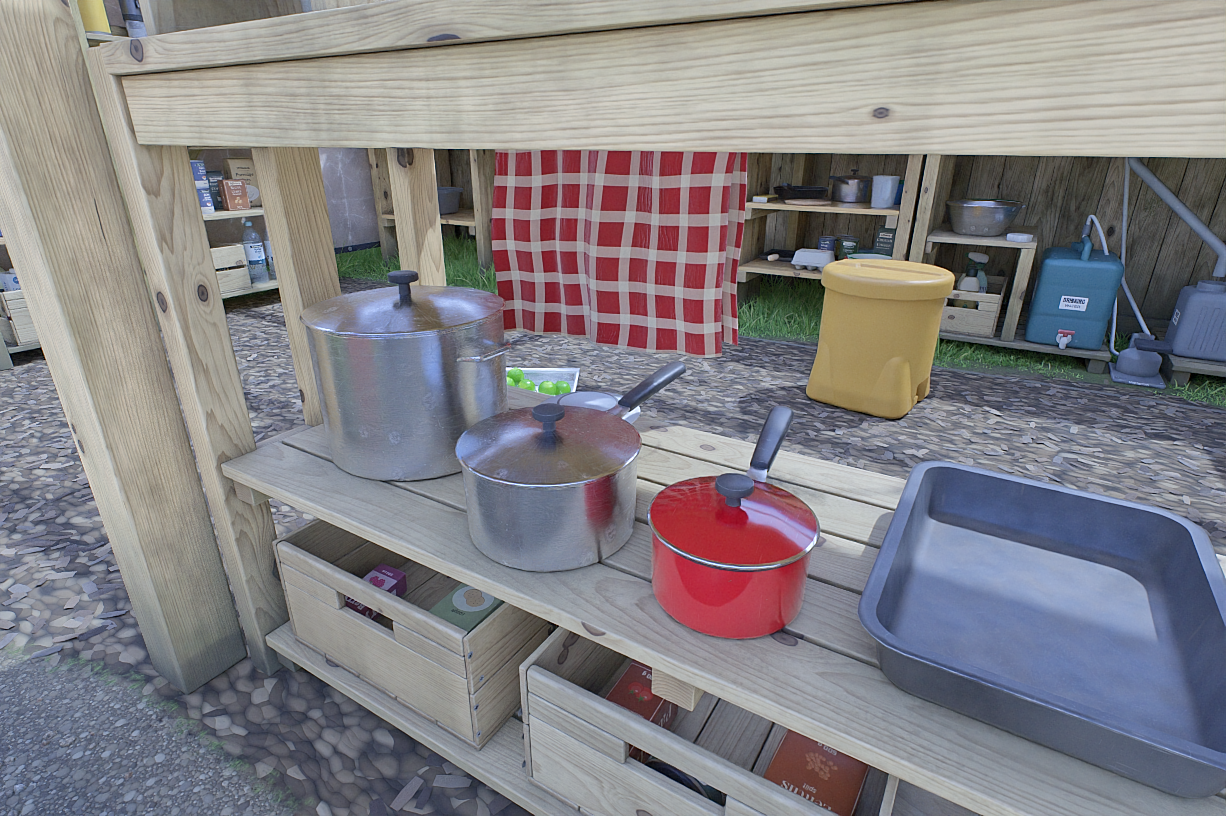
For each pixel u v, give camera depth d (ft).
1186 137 0.885
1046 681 1.657
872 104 1.067
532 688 2.211
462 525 2.335
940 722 1.549
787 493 2.012
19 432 5.882
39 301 2.449
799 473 2.698
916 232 7.799
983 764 1.445
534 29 1.299
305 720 2.977
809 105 1.117
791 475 2.682
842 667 1.710
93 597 3.770
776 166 10.339
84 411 2.578
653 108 1.264
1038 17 0.924
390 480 2.621
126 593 3.806
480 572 2.082
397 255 13.028
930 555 2.157
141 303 2.602
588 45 1.292
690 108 1.226
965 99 1.000
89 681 3.190
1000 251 9.127
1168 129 0.892
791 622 1.868
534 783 2.402
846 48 1.061
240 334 8.812
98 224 2.428
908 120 1.048
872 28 1.033
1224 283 7.098
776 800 1.781
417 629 2.481
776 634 1.823
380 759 2.791
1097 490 4.904
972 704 1.517
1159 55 0.873
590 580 2.045
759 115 1.165
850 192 8.743
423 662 2.542
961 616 1.882
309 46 1.640
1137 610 1.907
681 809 2.009
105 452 2.609
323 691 3.133
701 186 2.800
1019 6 0.931
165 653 3.056
